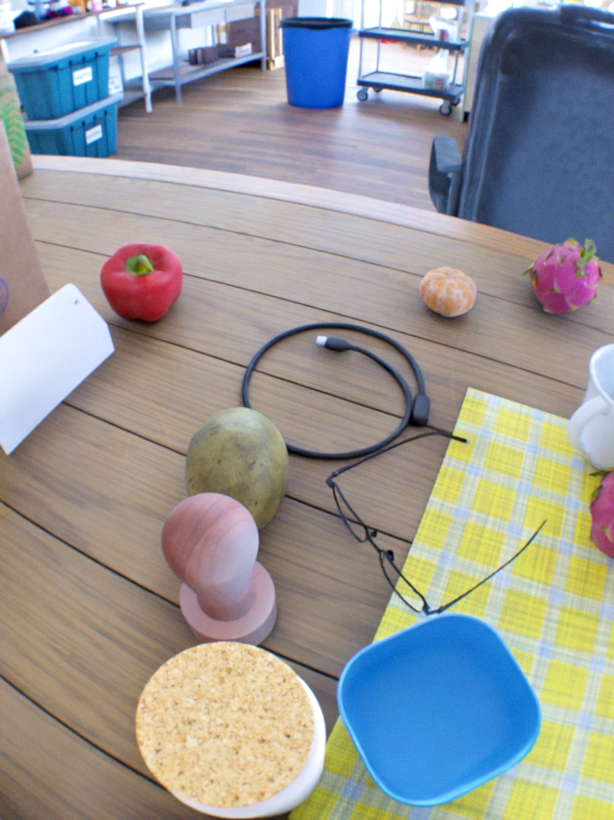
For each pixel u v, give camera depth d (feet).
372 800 0.790
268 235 2.173
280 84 13.908
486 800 0.774
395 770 0.813
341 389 1.541
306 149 9.677
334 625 1.057
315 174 8.751
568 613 1.046
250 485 1.073
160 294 1.623
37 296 1.550
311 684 0.966
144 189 2.551
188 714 0.567
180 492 1.286
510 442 1.396
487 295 1.892
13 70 7.362
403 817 0.763
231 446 1.093
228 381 1.560
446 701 0.913
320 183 8.469
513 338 1.720
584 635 1.005
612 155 2.808
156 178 2.651
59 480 1.298
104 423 1.439
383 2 21.390
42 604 1.054
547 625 1.030
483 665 0.927
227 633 0.951
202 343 1.680
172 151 9.754
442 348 1.675
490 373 1.597
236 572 0.799
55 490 1.275
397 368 1.606
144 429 1.426
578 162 2.934
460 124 11.415
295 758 0.530
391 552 1.103
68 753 0.825
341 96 11.874
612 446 1.207
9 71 7.411
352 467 1.255
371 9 21.887
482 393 1.526
